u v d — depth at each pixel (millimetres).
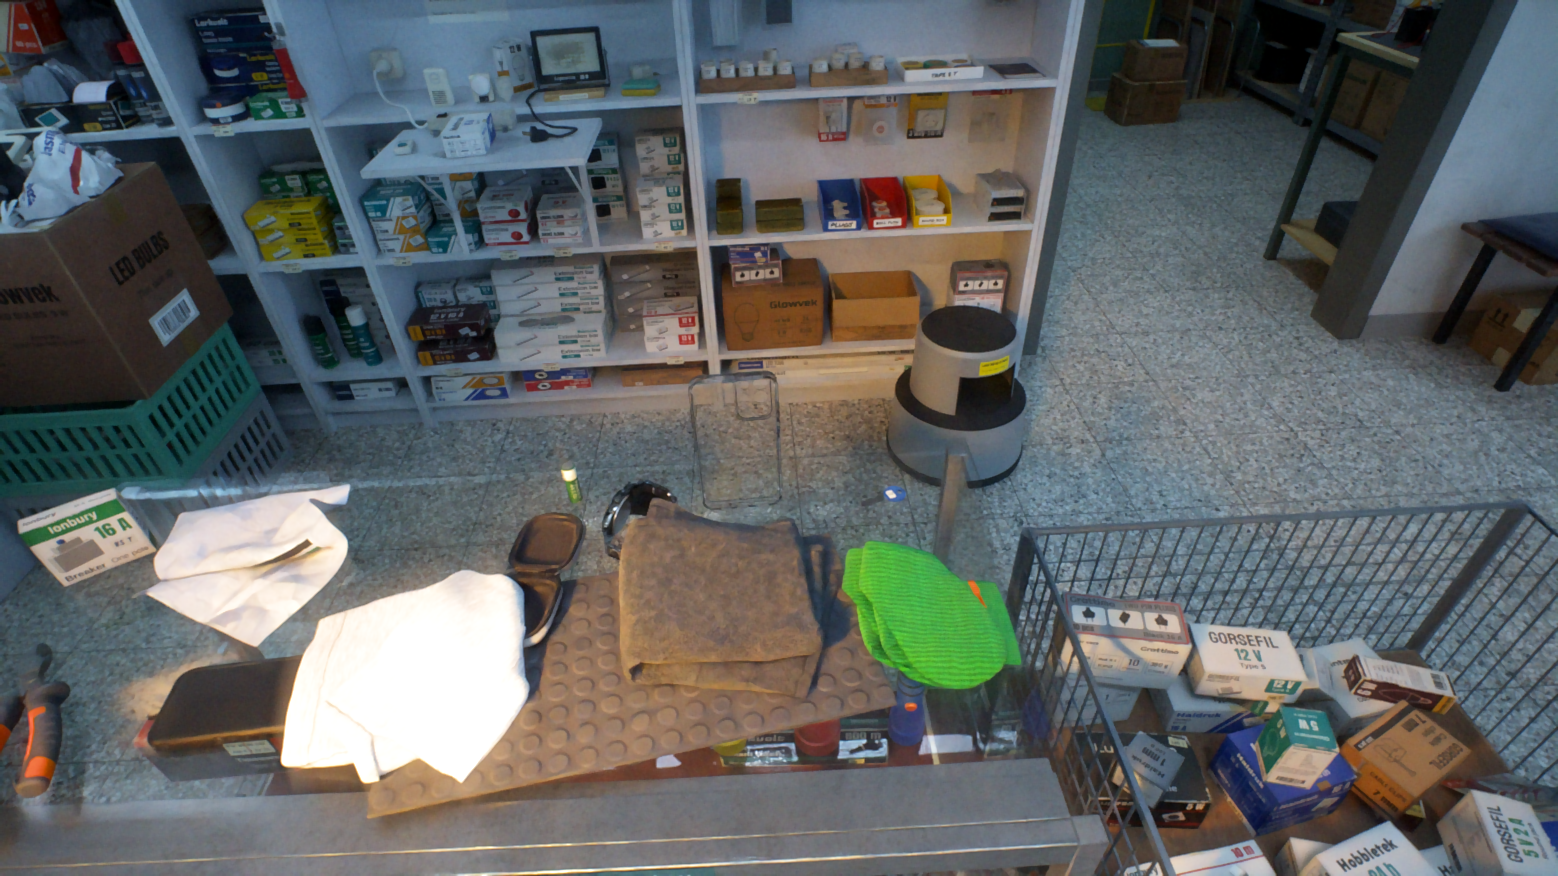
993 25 2102
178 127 1973
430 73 1955
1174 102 4593
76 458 1940
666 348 2463
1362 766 951
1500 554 1959
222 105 1963
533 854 578
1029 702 1144
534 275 2410
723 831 591
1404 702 998
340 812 609
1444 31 2250
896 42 2122
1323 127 2914
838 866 573
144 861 584
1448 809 993
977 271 2357
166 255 1964
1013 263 2399
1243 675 996
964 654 671
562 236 2224
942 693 1729
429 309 2456
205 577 781
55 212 1666
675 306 2450
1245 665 1007
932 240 2484
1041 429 2436
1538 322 2343
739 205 2247
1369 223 2579
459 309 2446
